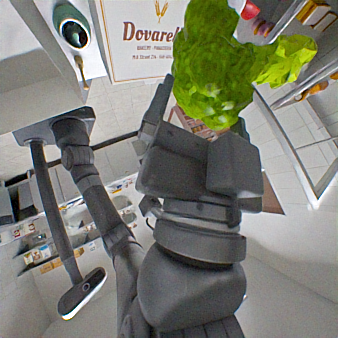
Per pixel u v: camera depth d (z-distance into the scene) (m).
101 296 2.000
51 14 0.157
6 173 1.540
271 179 0.948
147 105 1.793
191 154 0.075
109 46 0.174
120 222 0.393
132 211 2.559
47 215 0.408
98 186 0.430
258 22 0.433
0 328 1.137
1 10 0.126
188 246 0.054
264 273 1.238
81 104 0.243
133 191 2.671
